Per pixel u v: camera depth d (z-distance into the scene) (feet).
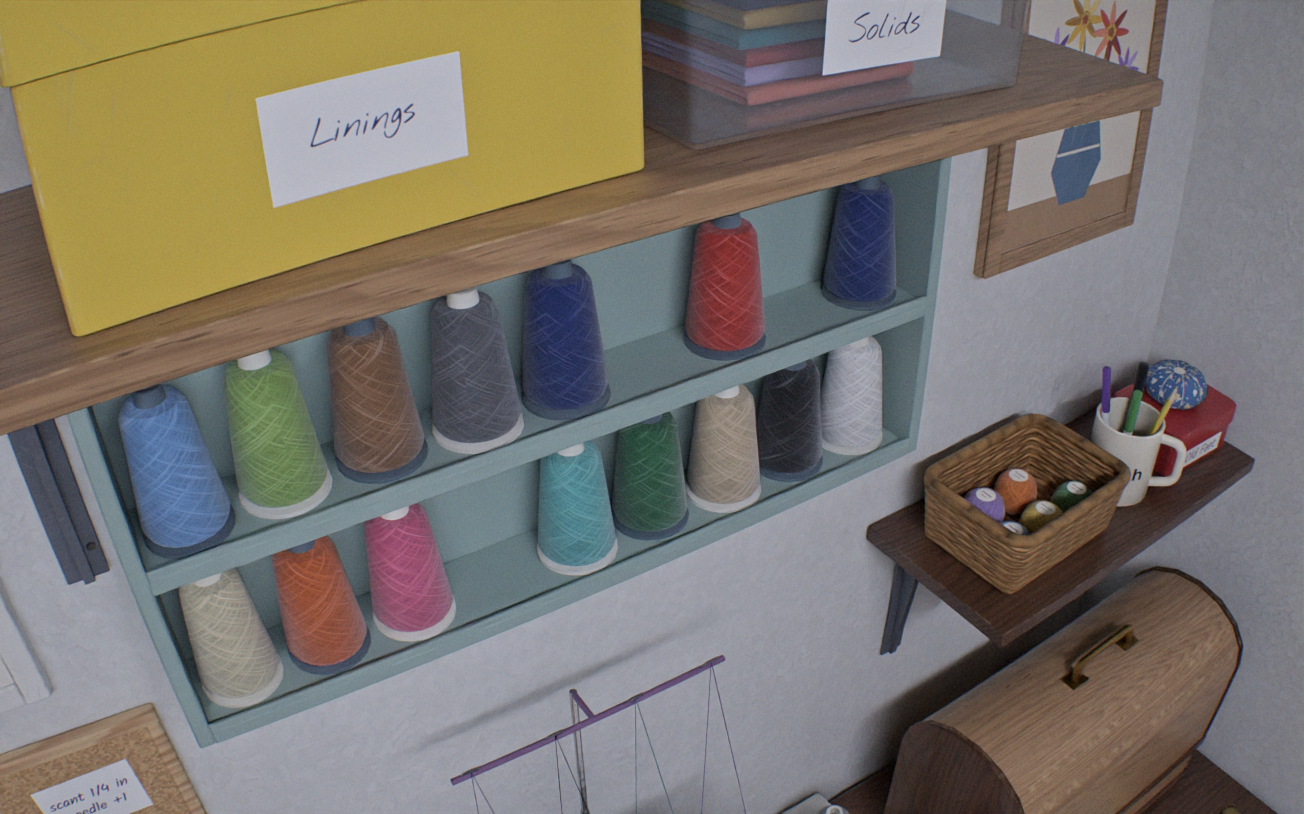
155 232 1.246
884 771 4.560
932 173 2.657
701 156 1.686
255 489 2.093
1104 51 3.160
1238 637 3.979
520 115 1.471
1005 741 3.524
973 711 3.688
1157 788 4.186
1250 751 4.240
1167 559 4.477
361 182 1.379
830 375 2.972
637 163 1.619
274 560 2.256
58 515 2.022
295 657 2.385
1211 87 3.620
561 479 2.524
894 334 2.983
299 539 2.101
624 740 3.473
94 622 2.228
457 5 1.343
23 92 1.075
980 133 1.862
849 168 1.726
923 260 2.788
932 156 1.820
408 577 2.374
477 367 2.218
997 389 3.721
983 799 3.512
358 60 1.302
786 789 4.247
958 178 3.108
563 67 1.474
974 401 3.671
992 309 3.490
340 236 1.397
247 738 2.617
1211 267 3.878
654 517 2.717
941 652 4.415
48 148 1.121
